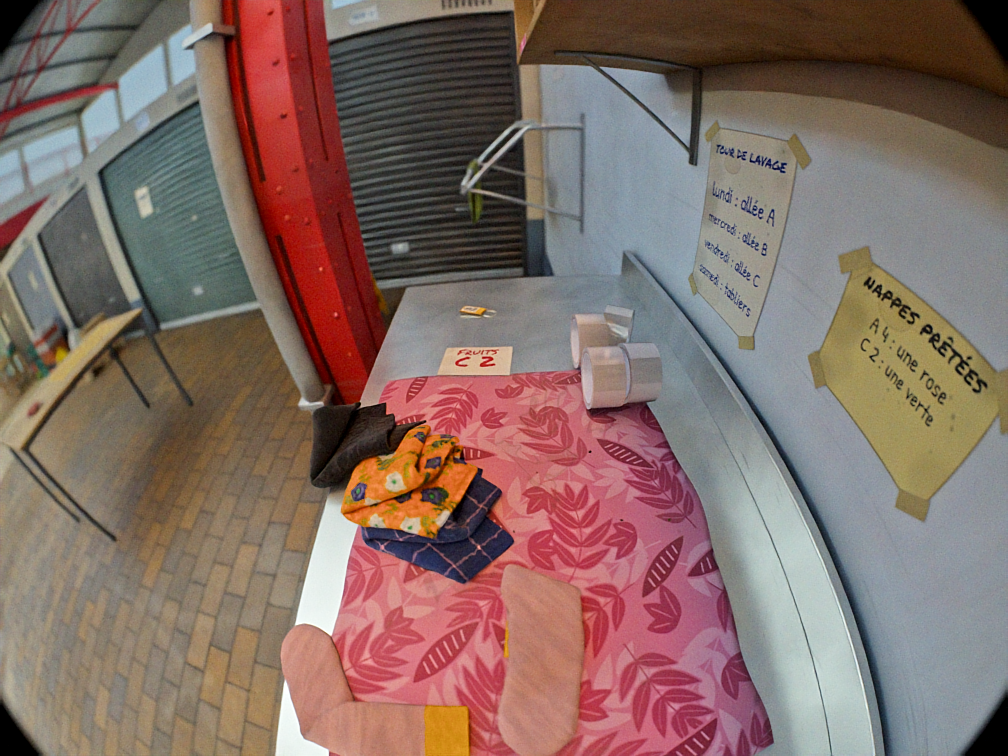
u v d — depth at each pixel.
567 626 0.294
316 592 0.340
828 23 0.092
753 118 0.322
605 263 1.174
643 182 0.747
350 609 0.326
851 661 0.157
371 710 0.224
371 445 0.421
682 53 0.321
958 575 0.087
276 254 0.916
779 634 0.250
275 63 0.556
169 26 3.956
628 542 0.376
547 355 0.663
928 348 0.152
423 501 0.378
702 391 0.543
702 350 0.536
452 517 0.372
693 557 0.347
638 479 0.442
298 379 1.103
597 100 0.941
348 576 0.358
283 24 0.491
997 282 0.070
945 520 0.119
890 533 0.181
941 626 0.083
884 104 0.125
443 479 0.409
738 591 0.304
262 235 0.823
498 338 0.716
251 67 0.549
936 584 0.108
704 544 0.357
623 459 0.470
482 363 0.652
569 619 0.300
